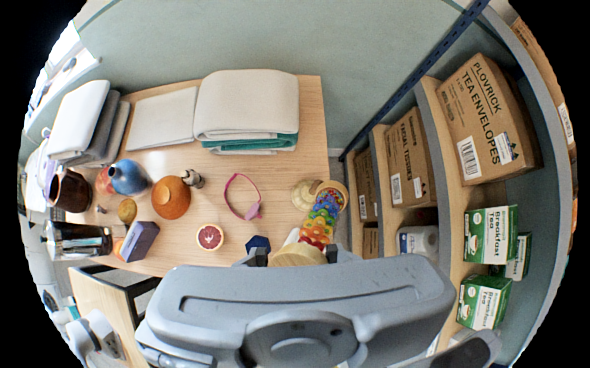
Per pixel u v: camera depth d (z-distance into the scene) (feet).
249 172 1.703
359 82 2.144
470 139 1.366
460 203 1.507
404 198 2.457
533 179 1.174
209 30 1.276
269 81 1.345
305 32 1.429
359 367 0.263
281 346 0.261
